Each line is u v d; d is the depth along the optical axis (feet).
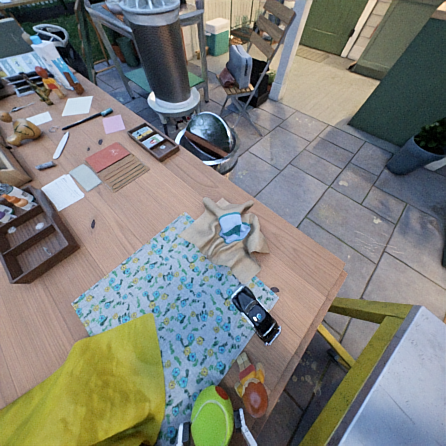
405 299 3.186
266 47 3.565
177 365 0.880
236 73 3.877
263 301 1.024
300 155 5.053
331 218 4.020
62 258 1.133
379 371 0.811
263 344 0.925
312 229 3.884
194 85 5.576
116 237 1.227
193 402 0.814
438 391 0.765
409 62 4.043
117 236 1.231
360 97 6.616
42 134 1.791
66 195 1.404
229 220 1.033
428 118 4.438
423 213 4.088
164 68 3.233
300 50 8.815
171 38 2.926
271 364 0.884
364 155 5.052
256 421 0.855
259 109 6.221
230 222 1.033
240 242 1.200
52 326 0.965
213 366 0.878
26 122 1.617
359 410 0.739
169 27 2.801
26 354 0.904
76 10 3.051
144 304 1.016
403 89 4.394
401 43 6.182
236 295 0.966
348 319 3.030
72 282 1.079
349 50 8.086
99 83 7.161
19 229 1.237
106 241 1.213
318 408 2.488
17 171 1.372
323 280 1.085
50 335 0.945
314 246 1.195
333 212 4.100
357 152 5.137
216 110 6.190
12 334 0.947
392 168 4.647
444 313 3.077
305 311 1.001
